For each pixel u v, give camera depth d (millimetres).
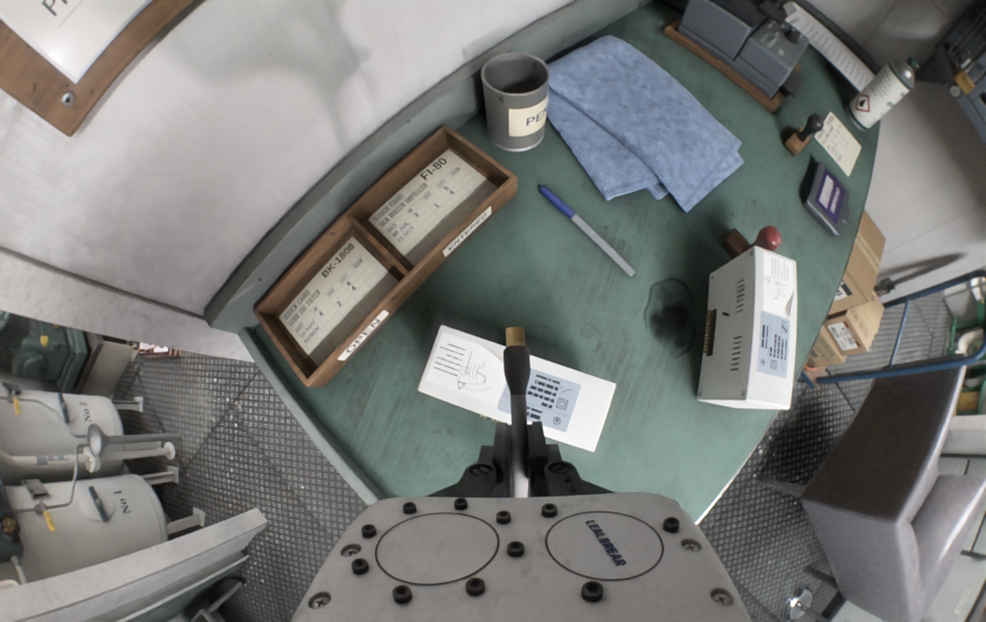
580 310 366
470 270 384
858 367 1119
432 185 400
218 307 327
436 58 329
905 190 552
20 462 495
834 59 416
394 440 356
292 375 378
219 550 931
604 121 375
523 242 385
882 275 812
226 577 1180
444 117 384
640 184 373
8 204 90
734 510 1087
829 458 810
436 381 272
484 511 92
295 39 205
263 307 364
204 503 1257
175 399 1363
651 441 335
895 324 1120
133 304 237
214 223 275
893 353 650
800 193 370
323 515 1218
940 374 511
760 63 355
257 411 1318
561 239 382
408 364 370
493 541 76
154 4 97
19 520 371
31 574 320
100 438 833
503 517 84
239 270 333
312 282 390
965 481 410
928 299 1103
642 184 373
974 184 287
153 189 199
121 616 489
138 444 1195
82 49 78
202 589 1007
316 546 1194
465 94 376
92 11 67
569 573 62
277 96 235
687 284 361
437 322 376
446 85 355
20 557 289
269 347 387
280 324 386
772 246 294
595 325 362
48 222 128
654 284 365
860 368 1116
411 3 249
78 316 185
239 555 1151
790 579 973
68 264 161
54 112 86
